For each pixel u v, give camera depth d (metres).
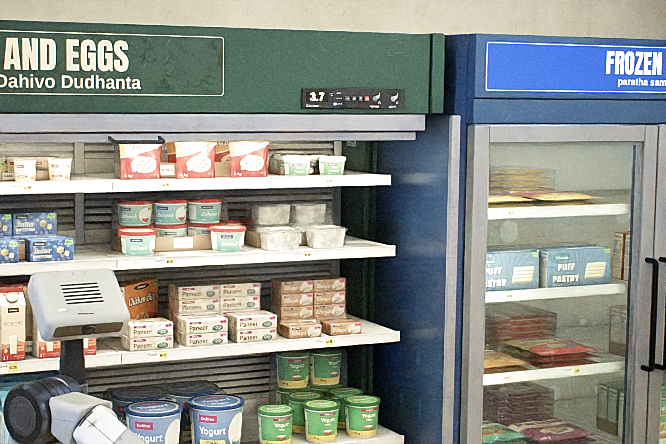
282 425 3.993
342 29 4.647
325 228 4.142
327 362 4.317
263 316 3.967
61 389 2.062
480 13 4.888
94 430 1.981
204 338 3.891
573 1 5.064
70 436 2.000
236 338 3.939
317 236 4.077
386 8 4.714
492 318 4.506
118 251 3.952
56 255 3.712
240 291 4.036
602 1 5.124
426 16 4.789
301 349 4.340
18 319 3.643
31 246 3.678
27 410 2.033
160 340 3.831
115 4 4.281
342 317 4.184
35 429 2.028
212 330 3.898
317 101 3.786
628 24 5.190
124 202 3.930
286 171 4.084
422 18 4.783
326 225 4.157
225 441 3.922
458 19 4.849
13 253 3.658
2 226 3.712
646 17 5.225
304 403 4.096
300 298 4.117
